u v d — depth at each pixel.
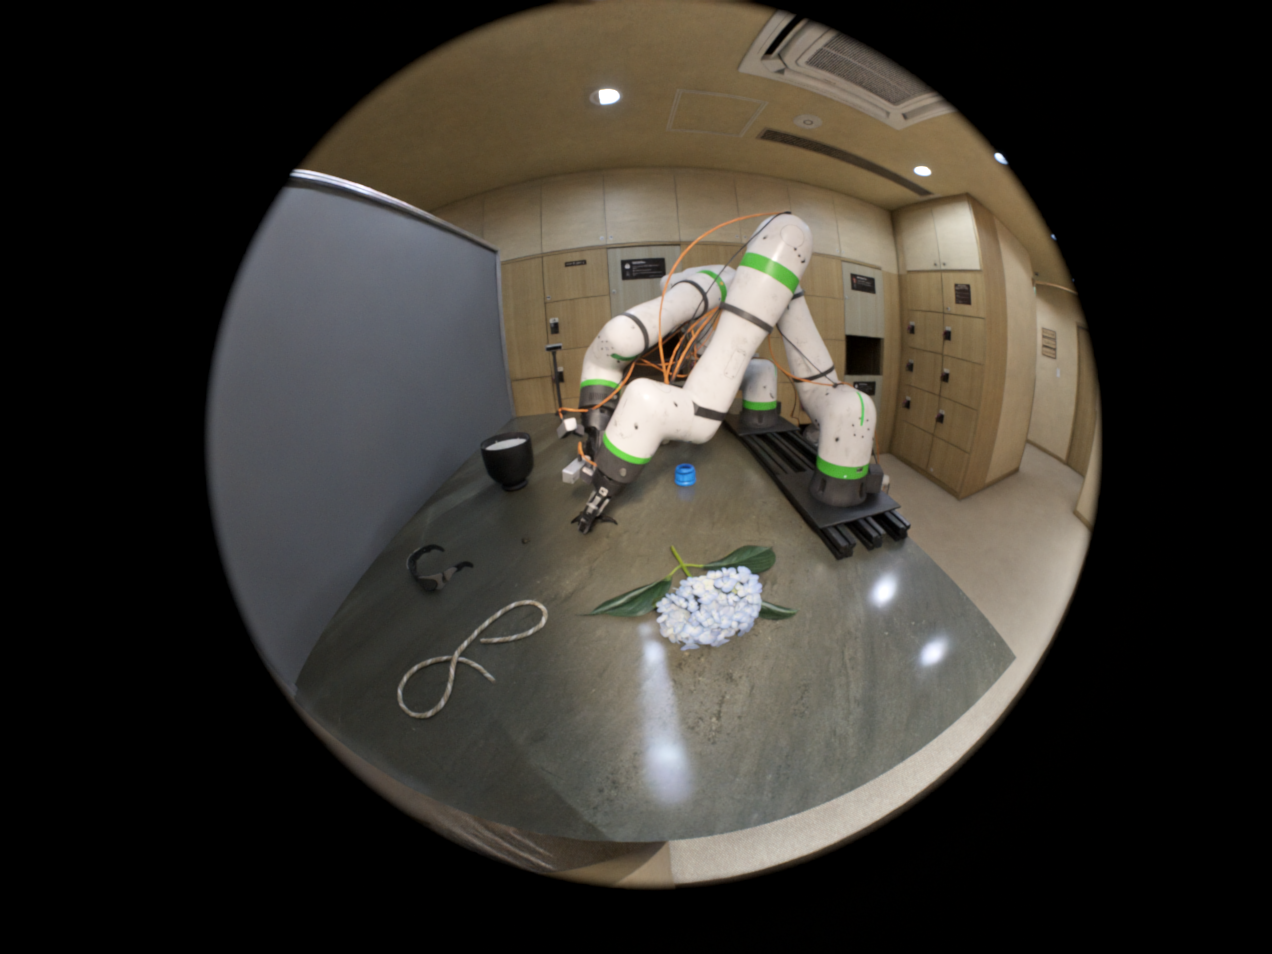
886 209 1.922
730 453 1.117
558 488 0.952
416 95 0.411
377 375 0.661
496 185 1.658
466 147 1.038
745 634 0.437
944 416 1.913
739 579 0.403
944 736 0.383
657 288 2.099
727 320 0.599
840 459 0.641
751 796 0.181
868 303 2.220
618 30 0.395
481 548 0.672
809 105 0.817
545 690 0.349
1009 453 1.729
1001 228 0.992
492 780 0.189
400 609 0.451
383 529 0.642
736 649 0.412
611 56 0.572
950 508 1.706
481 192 1.694
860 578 0.498
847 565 0.540
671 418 0.596
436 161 1.049
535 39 0.361
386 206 0.535
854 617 0.417
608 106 0.979
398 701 0.259
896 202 1.694
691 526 0.739
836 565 0.547
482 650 0.404
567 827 0.143
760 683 0.346
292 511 0.329
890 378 2.488
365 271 0.538
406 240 0.691
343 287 0.466
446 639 0.411
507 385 1.721
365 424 0.613
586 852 0.296
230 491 0.150
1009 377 1.450
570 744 0.268
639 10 0.267
